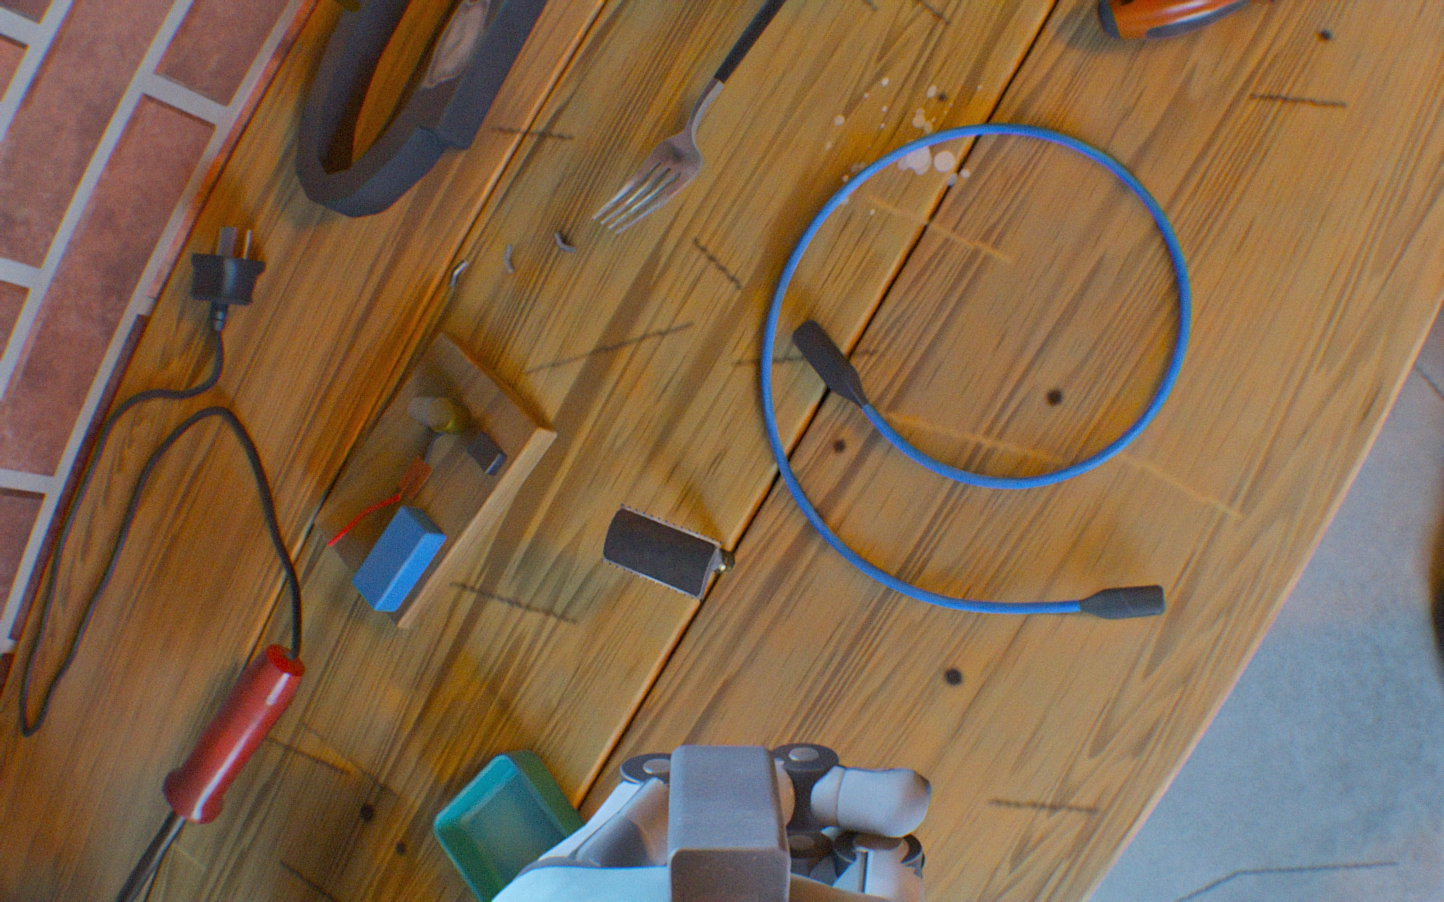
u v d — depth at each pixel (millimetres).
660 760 223
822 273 500
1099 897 1233
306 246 631
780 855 136
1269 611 409
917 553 469
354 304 610
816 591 485
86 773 671
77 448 701
